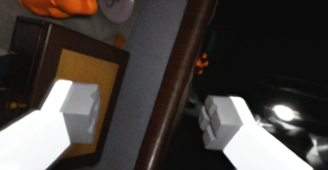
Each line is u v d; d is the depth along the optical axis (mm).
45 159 61
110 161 530
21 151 50
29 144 52
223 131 71
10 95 289
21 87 270
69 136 68
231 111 74
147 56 508
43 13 307
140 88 506
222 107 74
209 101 80
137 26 542
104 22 443
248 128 68
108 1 429
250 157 69
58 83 68
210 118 80
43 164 61
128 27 505
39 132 53
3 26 300
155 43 499
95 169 558
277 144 64
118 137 525
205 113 85
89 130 67
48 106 59
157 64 486
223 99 78
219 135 73
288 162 59
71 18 381
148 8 528
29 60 264
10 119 280
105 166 538
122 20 457
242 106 77
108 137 546
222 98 79
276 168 62
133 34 546
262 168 66
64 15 304
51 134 58
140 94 503
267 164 64
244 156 72
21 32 288
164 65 474
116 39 472
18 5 308
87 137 69
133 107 510
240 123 70
